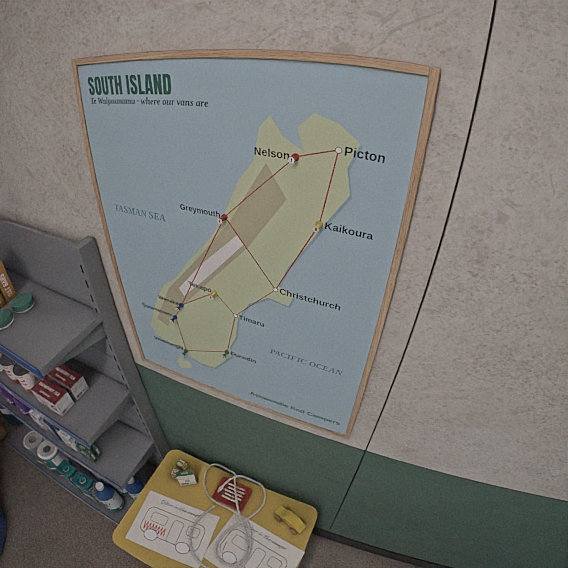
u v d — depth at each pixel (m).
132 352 1.155
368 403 0.846
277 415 0.996
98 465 1.284
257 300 0.774
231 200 0.657
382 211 0.562
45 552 1.318
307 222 0.625
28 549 1.310
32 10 0.574
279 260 0.693
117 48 0.569
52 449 1.458
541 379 0.623
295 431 1.040
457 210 0.523
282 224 0.646
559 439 0.687
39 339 0.873
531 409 0.672
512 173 0.460
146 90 0.589
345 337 0.739
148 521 1.149
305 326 0.764
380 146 0.506
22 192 0.924
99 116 0.658
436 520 1.085
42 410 1.077
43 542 1.355
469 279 0.577
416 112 0.460
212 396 1.106
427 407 0.781
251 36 0.486
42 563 1.273
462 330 0.636
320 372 0.829
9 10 0.590
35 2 0.561
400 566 1.408
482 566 1.219
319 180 0.573
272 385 0.928
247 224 0.674
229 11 0.473
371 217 0.575
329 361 0.797
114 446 1.363
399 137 0.488
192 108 0.579
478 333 0.626
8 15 0.598
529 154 0.436
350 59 0.447
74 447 1.298
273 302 0.760
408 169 0.509
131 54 0.552
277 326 0.796
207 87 0.548
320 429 0.959
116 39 0.559
